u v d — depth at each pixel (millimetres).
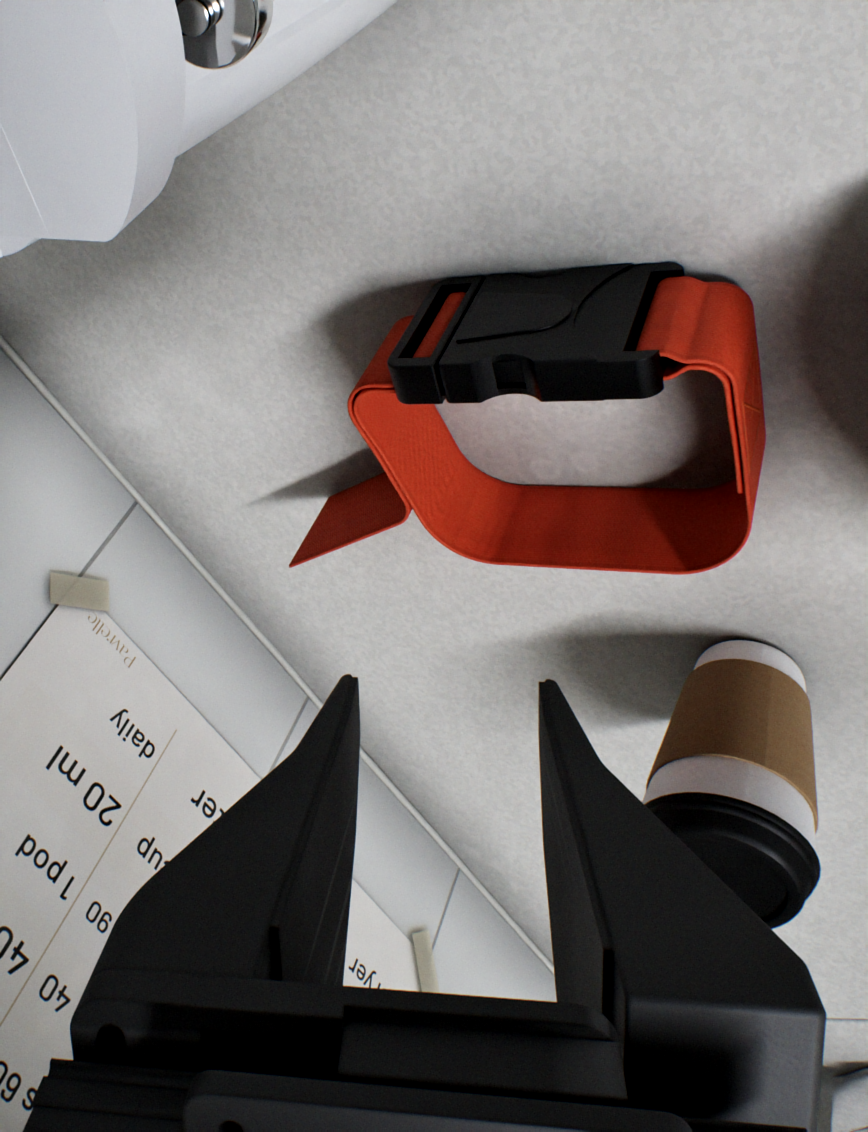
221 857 153
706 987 125
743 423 370
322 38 287
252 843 156
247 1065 130
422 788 652
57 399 579
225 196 461
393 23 389
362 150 423
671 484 456
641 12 354
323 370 495
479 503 478
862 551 438
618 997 129
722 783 420
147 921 141
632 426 447
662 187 385
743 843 406
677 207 387
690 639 501
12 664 518
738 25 345
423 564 542
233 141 444
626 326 373
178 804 553
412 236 436
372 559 554
